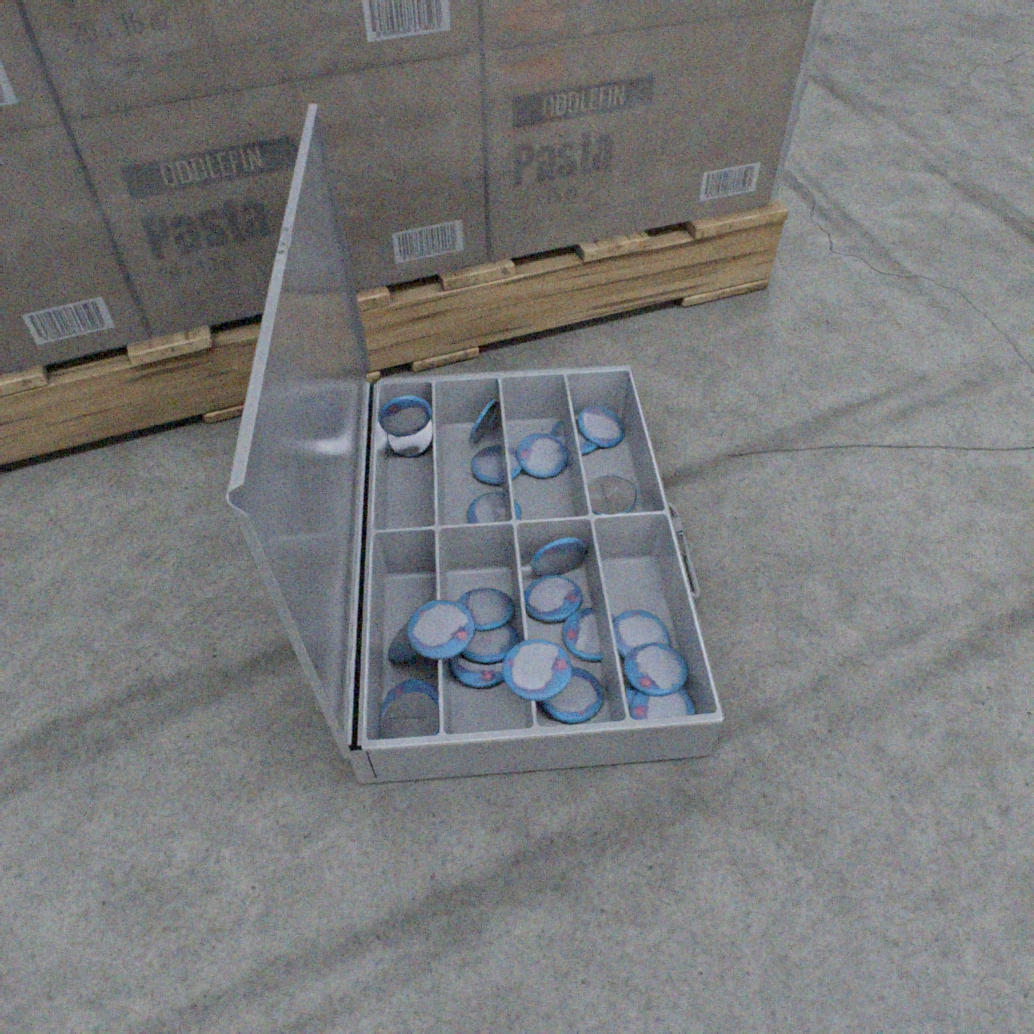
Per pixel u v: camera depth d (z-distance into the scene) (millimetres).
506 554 815
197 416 987
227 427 974
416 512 880
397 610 798
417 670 755
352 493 766
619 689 673
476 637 762
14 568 838
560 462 912
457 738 638
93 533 868
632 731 648
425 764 664
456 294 971
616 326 1095
